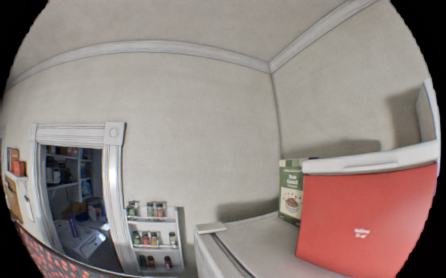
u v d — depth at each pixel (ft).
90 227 3.961
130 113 2.435
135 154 2.382
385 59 0.744
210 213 2.698
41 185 1.313
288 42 2.673
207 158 2.850
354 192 0.556
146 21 1.947
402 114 0.683
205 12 1.983
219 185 2.851
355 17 0.919
